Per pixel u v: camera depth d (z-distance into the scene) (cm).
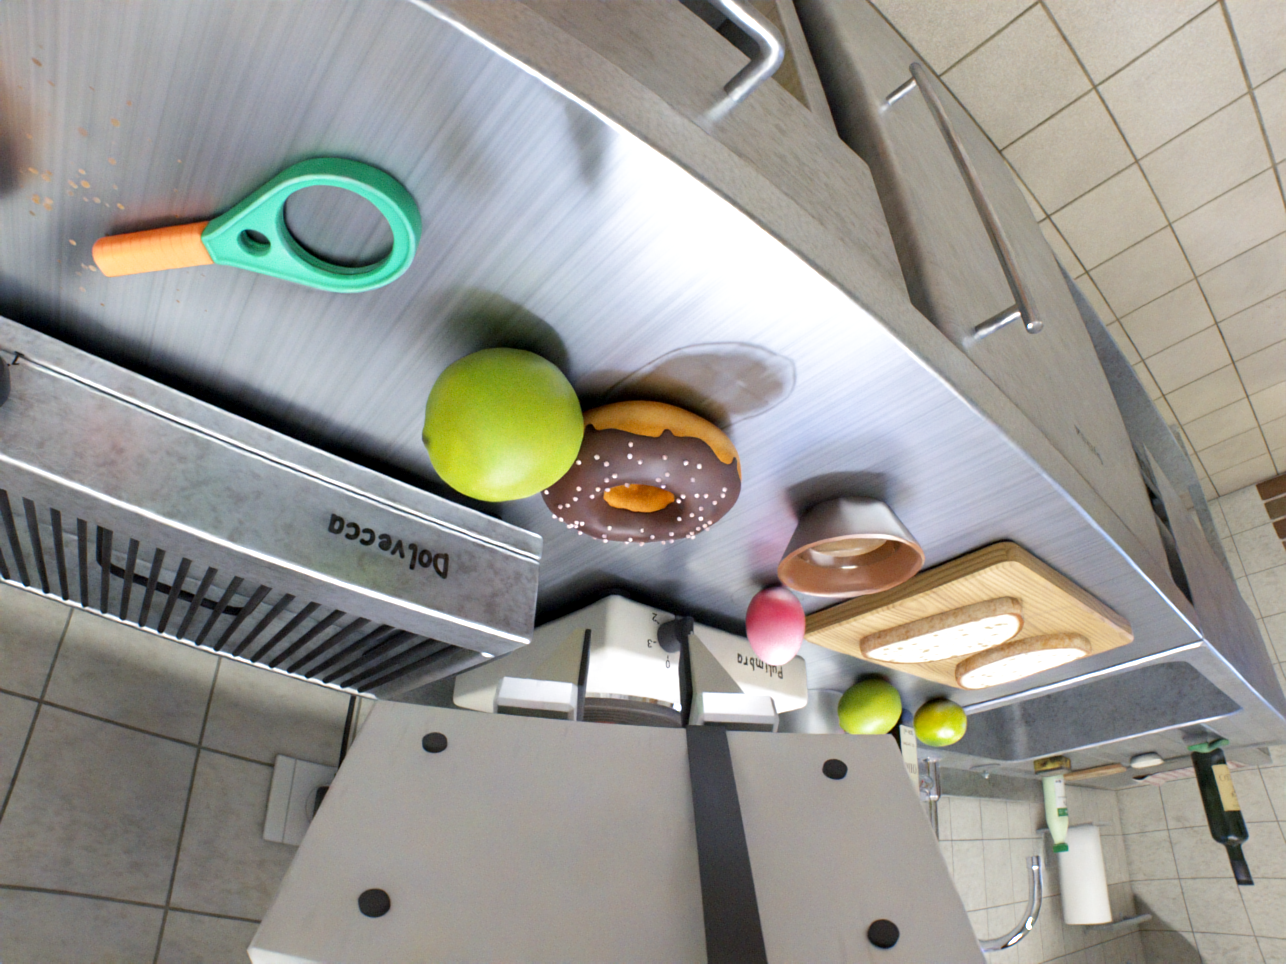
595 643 52.3
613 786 15.2
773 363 32.4
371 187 23.5
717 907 11.4
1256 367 147.9
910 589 50.9
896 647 55.9
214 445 34.4
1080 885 138.1
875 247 35.7
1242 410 162.9
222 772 58.3
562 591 57.1
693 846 13.6
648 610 54.5
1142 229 119.2
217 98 21.2
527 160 23.8
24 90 20.3
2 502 31.4
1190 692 107.2
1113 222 119.2
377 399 36.4
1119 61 92.1
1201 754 133.5
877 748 16.7
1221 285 127.7
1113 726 117.1
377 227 26.6
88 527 46.4
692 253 27.2
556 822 14.1
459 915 11.6
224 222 24.8
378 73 20.8
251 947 10.3
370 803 14.0
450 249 27.6
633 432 33.2
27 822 46.3
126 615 47.3
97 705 53.4
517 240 27.1
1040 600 50.1
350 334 32.1
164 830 52.9
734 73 33.9
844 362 32.0
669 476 33.8
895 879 12.7
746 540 47.8
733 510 44.4
